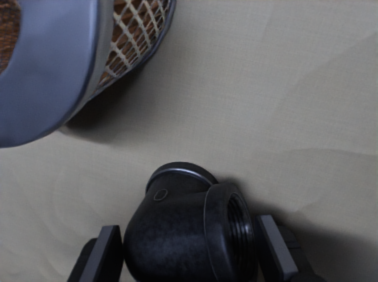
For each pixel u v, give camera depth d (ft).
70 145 0.599
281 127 0.470
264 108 0.462
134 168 0.587
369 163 0.464
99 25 0.222
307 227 0.553
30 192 0.701
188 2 0.414
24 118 0.281
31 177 0.674
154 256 0.408
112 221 0.680
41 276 0.876
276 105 0.455
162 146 0.545
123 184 0.616
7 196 0.730
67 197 0.678
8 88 0.268
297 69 0.423
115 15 0.248
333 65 0.409
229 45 0.429
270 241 0.390
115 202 0.647
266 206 0.553
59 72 0.247
